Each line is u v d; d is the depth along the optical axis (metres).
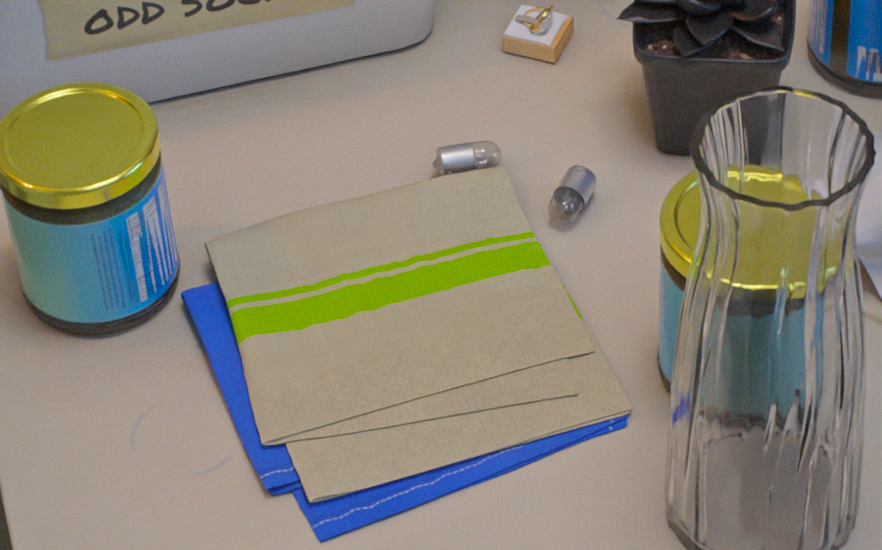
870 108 1.254
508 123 1.258
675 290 1.076
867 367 1.133
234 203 1.227
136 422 1.131
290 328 1.153
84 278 1.140
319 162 1.245
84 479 1.109
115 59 1.249
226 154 1.252
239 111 1.274
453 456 1.102
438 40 1.305
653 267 1.184
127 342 1.166
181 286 1.190
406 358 1.139
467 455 1.102
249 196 1.230
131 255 1.141
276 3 1.250
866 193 1.144
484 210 1.202
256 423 1.118
